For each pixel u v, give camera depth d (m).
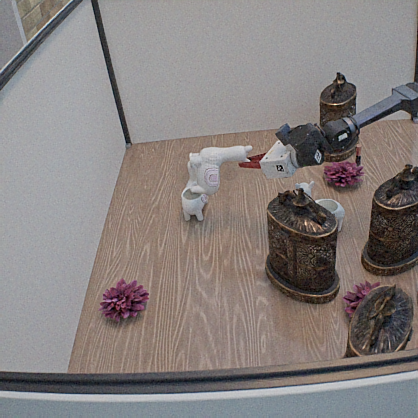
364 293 1.166
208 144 1.905
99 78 1.654
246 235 1.468
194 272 1.374
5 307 0.893
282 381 0.330
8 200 0.953
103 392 0.338
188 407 0.334
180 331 1.216
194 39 1.703
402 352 0.332
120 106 1.854
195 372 0.345
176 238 1.496
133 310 1.256
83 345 1.210
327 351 1.112
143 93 1.841
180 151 1.890
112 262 1.445
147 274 1.389
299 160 1.226
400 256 1.273
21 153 1.028
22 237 1.003
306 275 1.192
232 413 0.340
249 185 1.662
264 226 1.490
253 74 1.789
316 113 1.890
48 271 1.120
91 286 1.376
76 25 1.430
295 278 1.222
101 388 0.341
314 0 1.600
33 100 1.104
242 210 1.563
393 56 1.722
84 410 0.343
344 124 1.191
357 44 1.700
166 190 1.699
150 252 1.461
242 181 1.685
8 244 0.936
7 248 0.930
